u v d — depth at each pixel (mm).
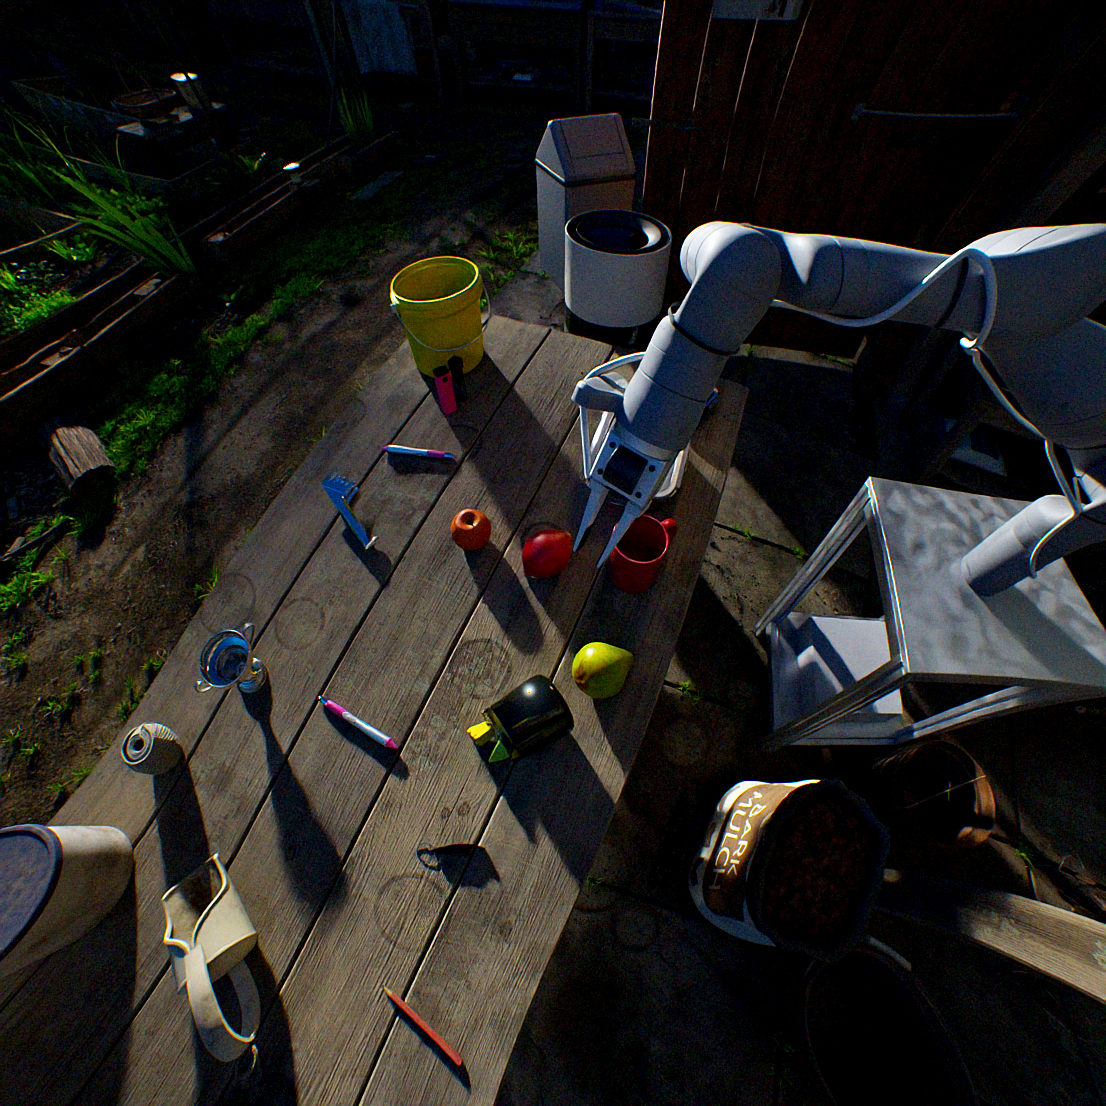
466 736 701
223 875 559
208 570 1734
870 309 390
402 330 2371
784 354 2259
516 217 2968
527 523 872
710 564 1710
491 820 644
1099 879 1181
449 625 784
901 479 1886
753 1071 1000
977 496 897
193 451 2035
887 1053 949
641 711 714
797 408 2074
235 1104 484
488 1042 502
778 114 1382
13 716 1454
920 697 1444
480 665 753
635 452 482
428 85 4994
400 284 943
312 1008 519
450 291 1022
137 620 1627
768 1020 1043
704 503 887
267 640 772
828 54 1260
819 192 1576
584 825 639
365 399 1032
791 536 1757
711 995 1074
